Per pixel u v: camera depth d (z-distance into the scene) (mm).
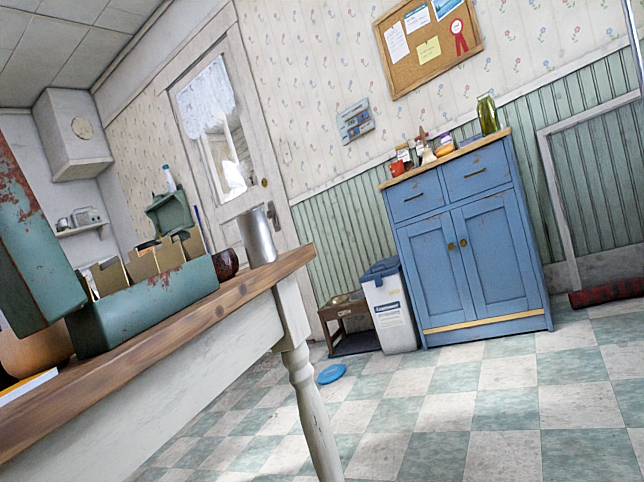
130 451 535
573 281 1837
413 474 1231
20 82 3187
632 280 1644
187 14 2906
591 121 1768
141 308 600
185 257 717
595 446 1048
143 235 3784
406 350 2074
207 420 2349
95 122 3709
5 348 564
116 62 3421
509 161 1616
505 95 1913
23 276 471
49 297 491
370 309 2130
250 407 2262
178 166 3310
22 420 382
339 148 2474
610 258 1831
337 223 2592
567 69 1763
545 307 1660
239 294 673
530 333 1733
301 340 893
